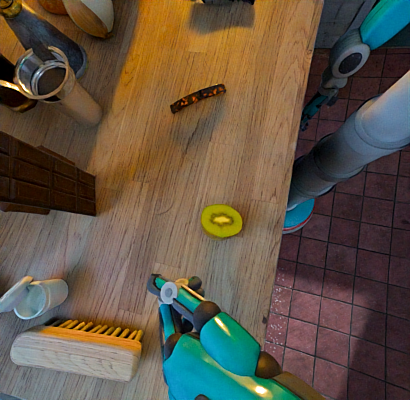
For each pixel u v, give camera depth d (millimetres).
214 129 318
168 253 295
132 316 287
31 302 283
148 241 302
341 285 1071
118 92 352
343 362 1019
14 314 309
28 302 283
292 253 1125
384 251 1073
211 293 279
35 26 306
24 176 209
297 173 653
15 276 319
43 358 249
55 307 303
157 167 319
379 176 1135
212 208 268
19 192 201
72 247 315
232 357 71
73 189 274
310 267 1102
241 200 295
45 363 248
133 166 325
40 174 227
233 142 311
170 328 93
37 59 280
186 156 316
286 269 1116
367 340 1023
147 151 326
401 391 980
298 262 1116
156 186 315
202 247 291
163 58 351
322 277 1087
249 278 276
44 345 252
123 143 334
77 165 338
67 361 245
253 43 334
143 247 301
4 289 317
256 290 273
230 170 304
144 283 293
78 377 283
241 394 64
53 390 285
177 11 363
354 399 993
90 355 243
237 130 313
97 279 302
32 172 218
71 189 270
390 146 365
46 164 236
